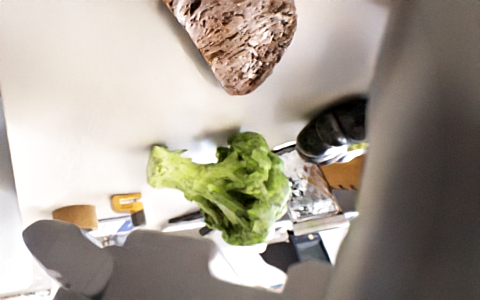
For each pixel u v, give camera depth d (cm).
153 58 24.5
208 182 37.9
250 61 24.8
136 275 6.4
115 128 34.9
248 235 34.4
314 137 36.3
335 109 36.6
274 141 46.8
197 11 18.9
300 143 38.1
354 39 26.1
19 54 21.9
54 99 27.8
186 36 22.8
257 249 141.1
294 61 27.9
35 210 64.3
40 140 34.9
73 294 7.0
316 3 21.6
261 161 34.4
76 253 7.9
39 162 40.8
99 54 23.2
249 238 34.6
